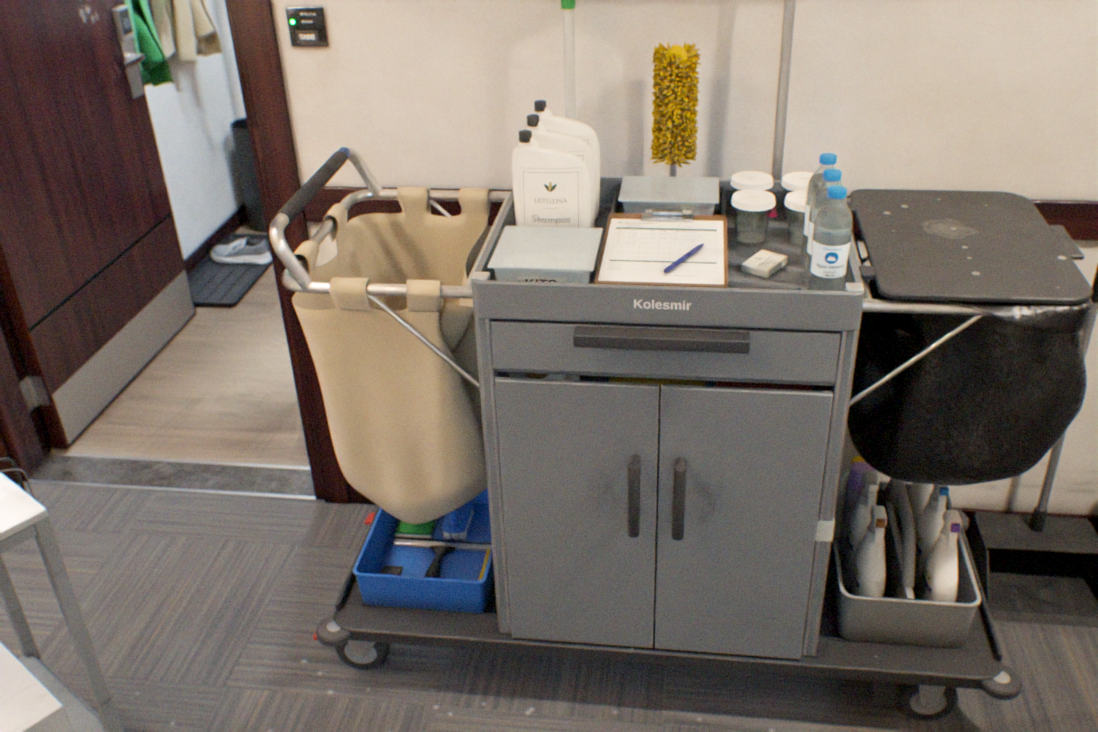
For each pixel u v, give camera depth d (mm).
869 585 2148
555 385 1889
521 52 2264
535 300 1804
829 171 1787
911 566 2142
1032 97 2168
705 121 2286
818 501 1940
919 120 2223
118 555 2801
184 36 4024
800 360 1796
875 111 2226
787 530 1983
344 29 2291
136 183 3549
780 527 1982
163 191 3726
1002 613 2507
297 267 1863
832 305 1733
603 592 2125
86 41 3230
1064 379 1790
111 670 2443
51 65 3066
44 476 3127
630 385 1870
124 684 2404
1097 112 2166
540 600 2160
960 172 2267
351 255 2266
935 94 2191
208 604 2626
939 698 2190
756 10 2155
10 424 3020
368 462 2108
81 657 1877
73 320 3233
